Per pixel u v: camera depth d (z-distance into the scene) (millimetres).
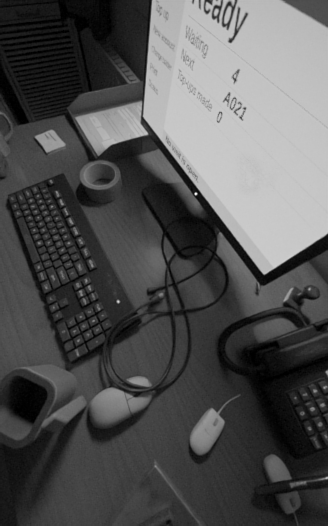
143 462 324
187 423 349
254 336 416
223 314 430
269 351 356
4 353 373
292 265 296
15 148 582
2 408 282
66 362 374
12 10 1049
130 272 454
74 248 440
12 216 491
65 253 439
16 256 450
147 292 438
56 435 331
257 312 436
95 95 636
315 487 292
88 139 605
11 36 1118
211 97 311
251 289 457
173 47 340
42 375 281
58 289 412
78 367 372
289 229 279
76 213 481
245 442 344
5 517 809
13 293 417
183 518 289
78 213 481
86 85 1461
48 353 378
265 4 212
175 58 345
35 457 318
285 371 344
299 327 430
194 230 494
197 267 470
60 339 389
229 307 437
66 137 615
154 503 293
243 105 272
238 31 244
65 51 1267
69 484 308
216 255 474
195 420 351
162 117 436
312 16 186
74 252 437
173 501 295
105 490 308
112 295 408
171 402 360
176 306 430
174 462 327
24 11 1070
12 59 1189
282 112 235
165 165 596
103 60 913
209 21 270
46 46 1244
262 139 266
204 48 291
